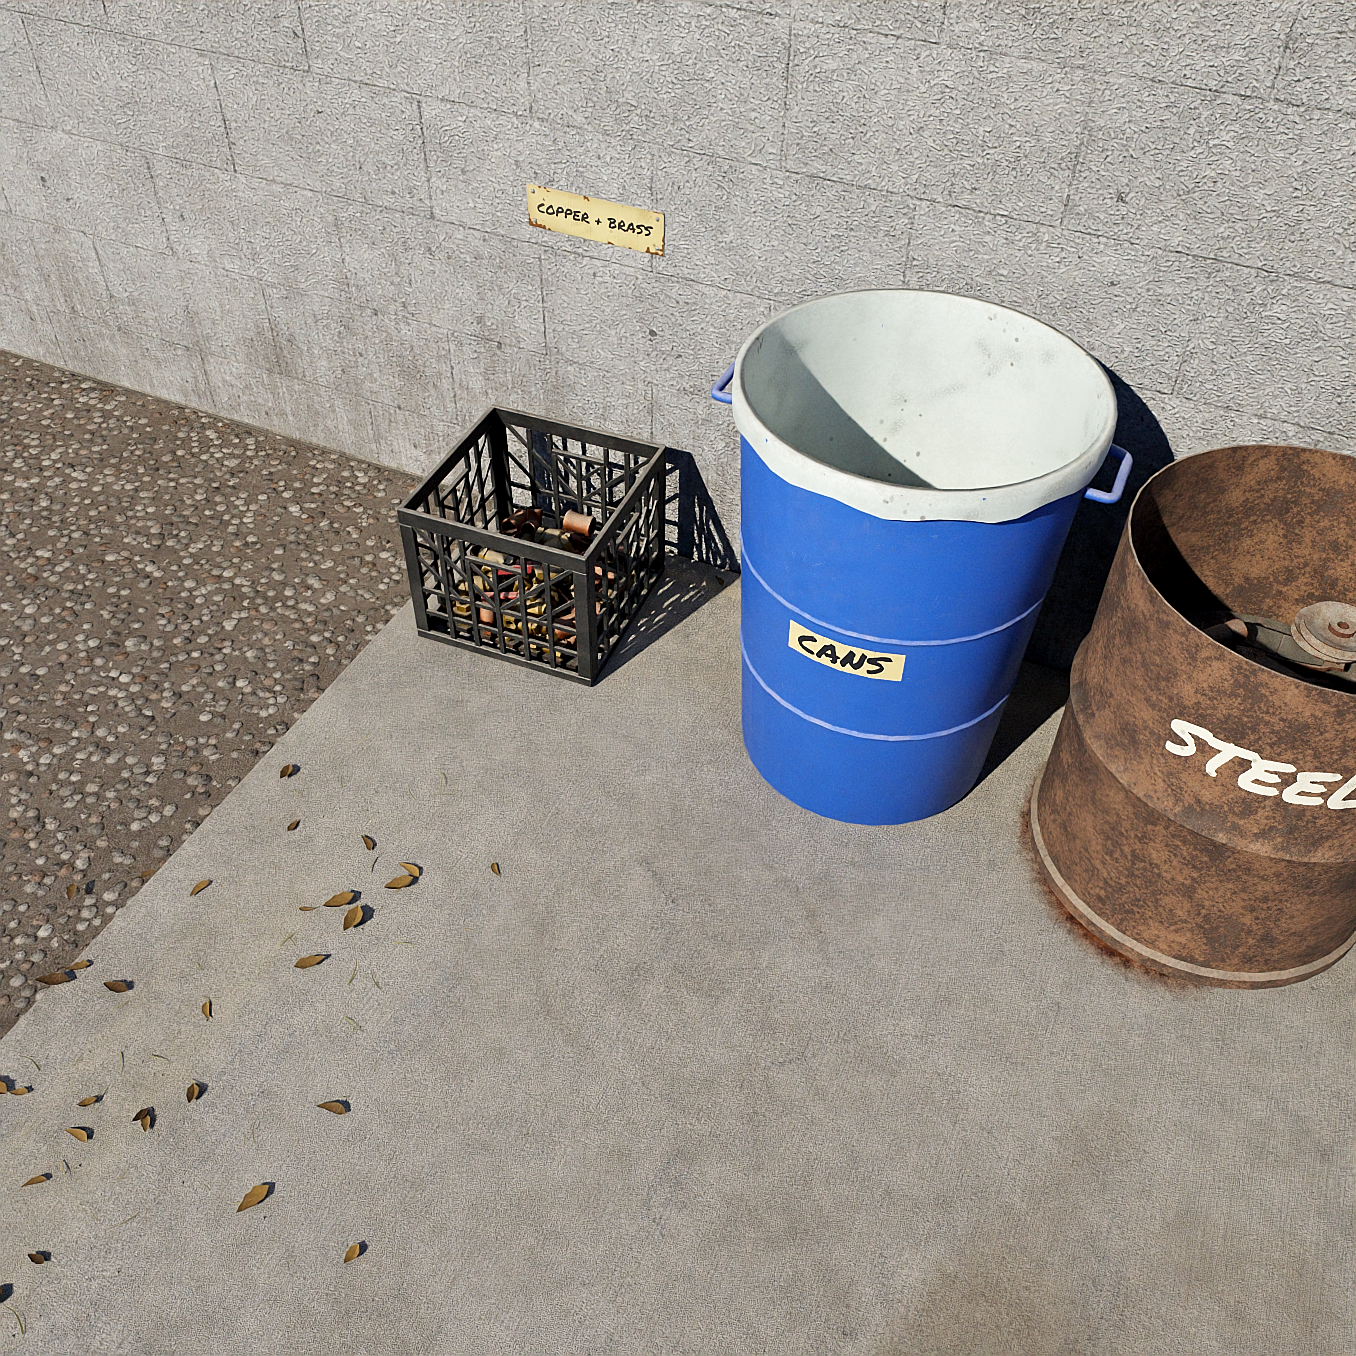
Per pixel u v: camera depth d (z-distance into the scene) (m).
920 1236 1.530
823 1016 1.736
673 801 1.997
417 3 1.921
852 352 1.849
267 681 2.180
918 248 1.841
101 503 2.517
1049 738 2.108
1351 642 1.726
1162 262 1.712
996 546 1.553
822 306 1.780
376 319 2.364
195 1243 1.507
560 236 2.081
